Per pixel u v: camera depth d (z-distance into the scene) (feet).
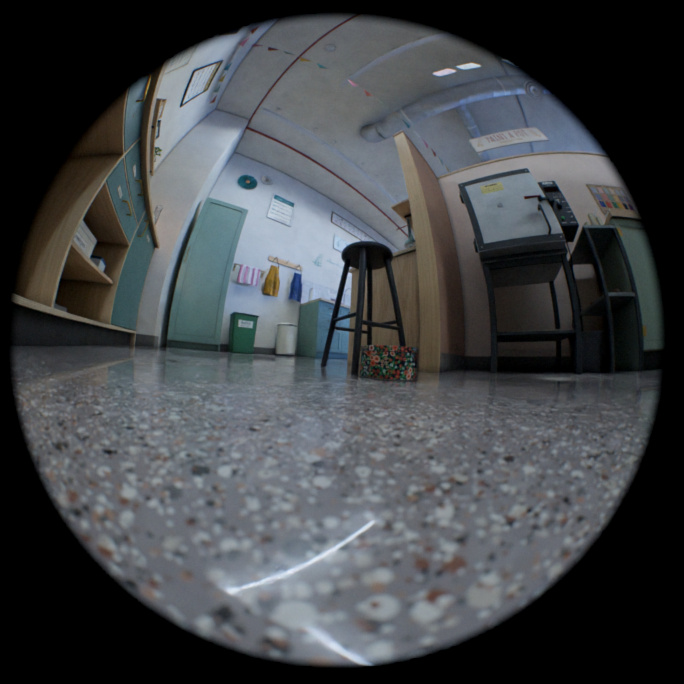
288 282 9.988
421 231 3.104
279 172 9.153
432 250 2.938
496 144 2.872
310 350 9.280
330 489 0.231
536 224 1.599
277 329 8.932
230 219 6.208
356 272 4.522
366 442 0.408
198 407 0.492
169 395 0.526
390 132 5.290
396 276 3.638
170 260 4.153
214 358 2.718
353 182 10.295
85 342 1.132
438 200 4.149
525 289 3.213
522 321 3.295
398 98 3.631
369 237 15.160
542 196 1.343
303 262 10.646
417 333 3.211
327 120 5.483
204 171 4.250
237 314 7.123
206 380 0.932
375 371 1.737
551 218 1.337
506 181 1.823
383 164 8.403
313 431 0.461
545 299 2.783
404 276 3.494
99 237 1.241
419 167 3.466
